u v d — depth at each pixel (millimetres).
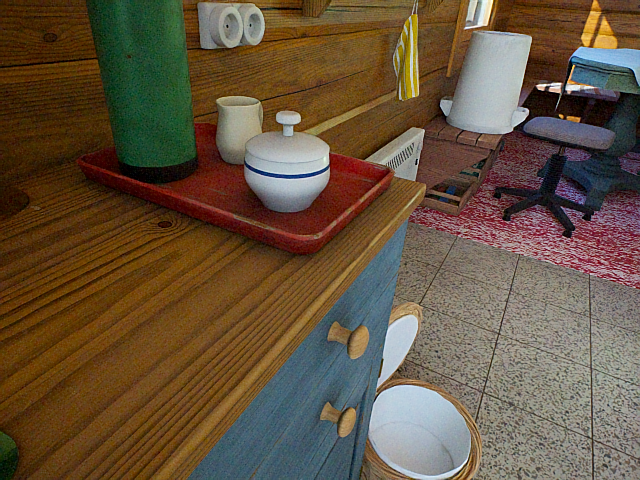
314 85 1064
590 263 1971
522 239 2129
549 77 3660
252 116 541
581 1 3337
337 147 1299
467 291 1726
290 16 891
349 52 1179
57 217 426
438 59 2016
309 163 417
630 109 2476
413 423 1159
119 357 275
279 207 447
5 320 298
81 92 548
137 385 258
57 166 536
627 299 1750
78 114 553
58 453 218
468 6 2142
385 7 1303
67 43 515
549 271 1896
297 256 392
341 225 421
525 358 1421
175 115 468
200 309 321
